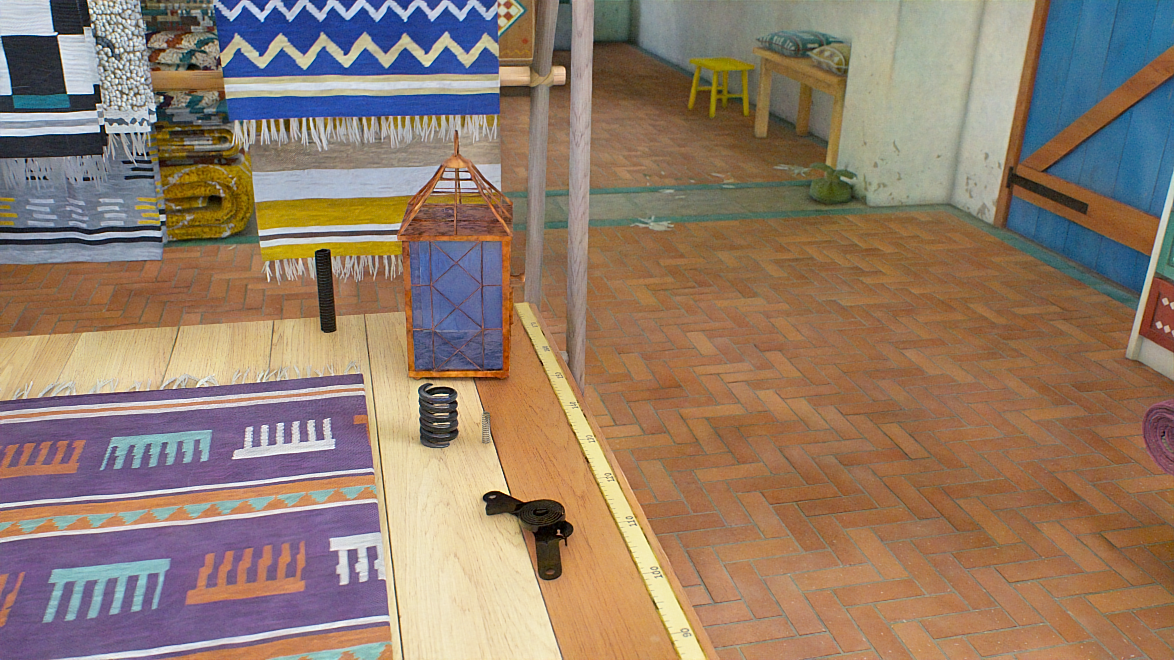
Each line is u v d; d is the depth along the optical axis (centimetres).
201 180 345.3
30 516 117.5
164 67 329.2
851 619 176.6
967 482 219.0
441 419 133.4
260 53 183.2
